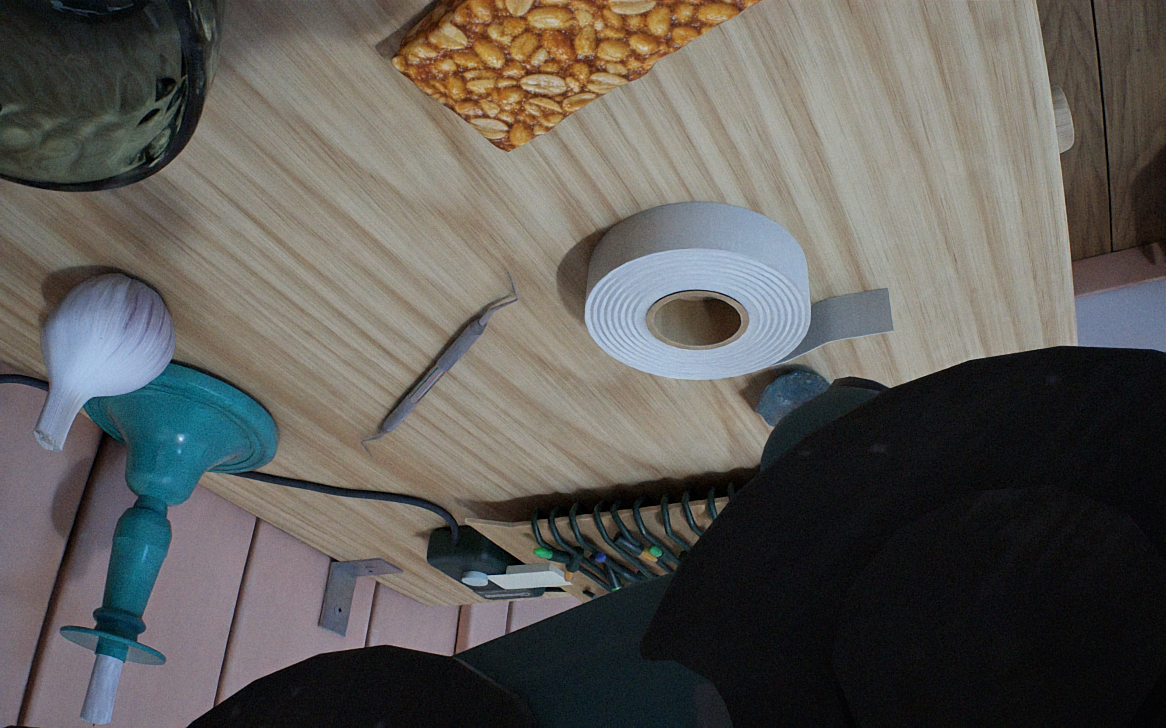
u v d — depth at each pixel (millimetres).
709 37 224
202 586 498
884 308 299
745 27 220
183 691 467
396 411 396
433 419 410
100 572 438
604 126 253
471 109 231
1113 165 1228
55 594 415
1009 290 299
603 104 246
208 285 333
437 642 684
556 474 449
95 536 441
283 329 355
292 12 225
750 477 436
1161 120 1141
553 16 205
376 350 363
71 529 432
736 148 256
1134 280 1341
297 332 357
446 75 223
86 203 296
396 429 421
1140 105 1126
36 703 384
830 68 228
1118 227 1338
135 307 313
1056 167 250
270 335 360
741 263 270
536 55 216
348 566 598
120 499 461
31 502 411
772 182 266
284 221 298
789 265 276
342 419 417
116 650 349
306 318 347
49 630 404
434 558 512
